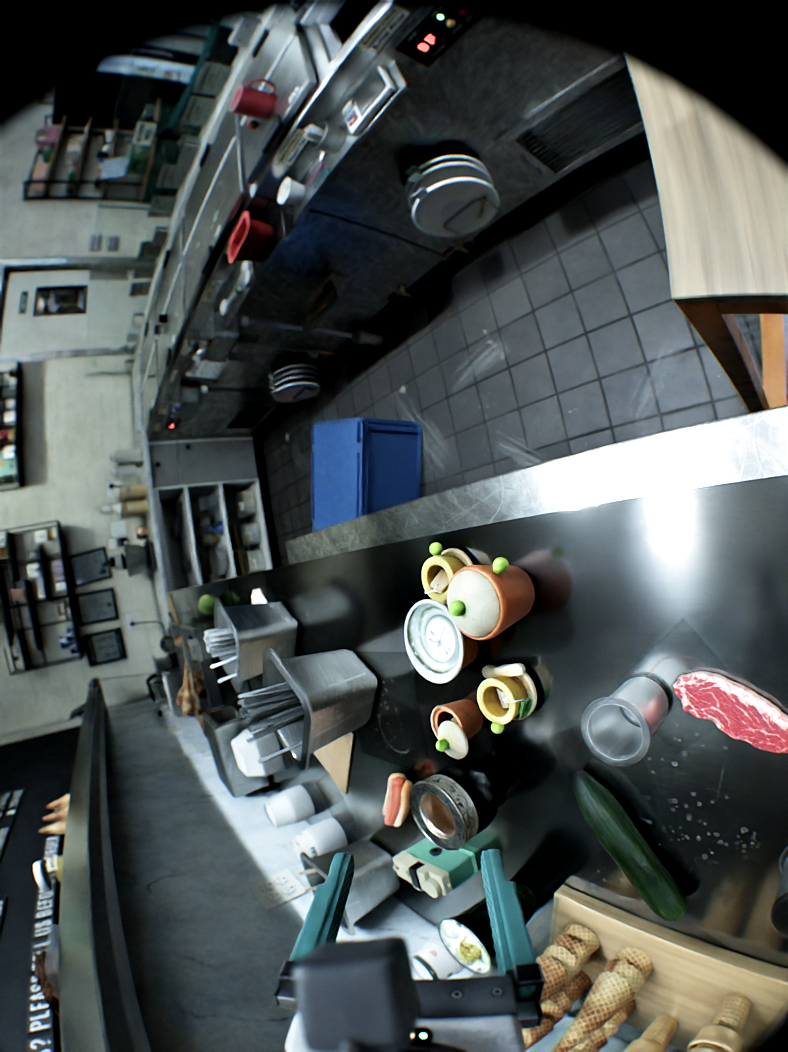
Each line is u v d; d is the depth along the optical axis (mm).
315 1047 58
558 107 559
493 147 734
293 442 2700
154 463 2601
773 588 230
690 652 293
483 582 381
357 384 2037
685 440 307
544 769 440
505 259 1198
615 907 366
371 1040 58
